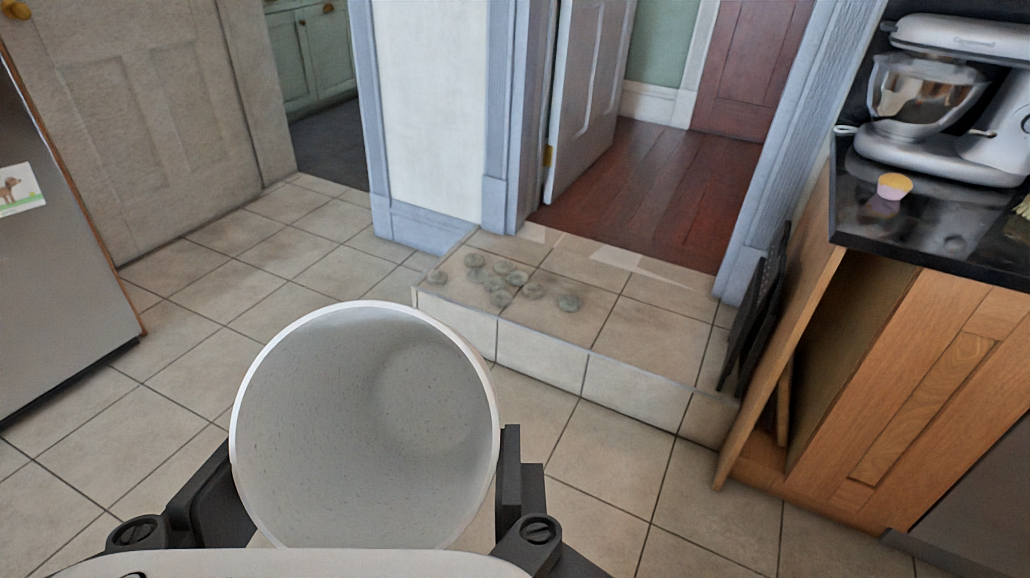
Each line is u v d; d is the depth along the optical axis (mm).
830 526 1490
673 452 1661
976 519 1221
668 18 3040
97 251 1620
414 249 2491
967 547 1273
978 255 952
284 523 159
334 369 216
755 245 1750
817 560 1411
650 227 2320
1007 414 1061
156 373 1815
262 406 168
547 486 1545
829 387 1305
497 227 2197
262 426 169
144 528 131
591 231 2268
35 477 1489
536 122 2096
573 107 2317
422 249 2482
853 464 1291
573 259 2092
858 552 1434
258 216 2658
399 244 2519
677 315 1847
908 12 1274
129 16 2006
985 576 1359
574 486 1550
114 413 1674
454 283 1930
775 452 1491
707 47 3011
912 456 1207
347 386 233
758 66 2962
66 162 1967
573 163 2524
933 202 1114
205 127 2435
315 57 3587
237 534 156
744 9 2849
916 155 1209
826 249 1112
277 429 178
